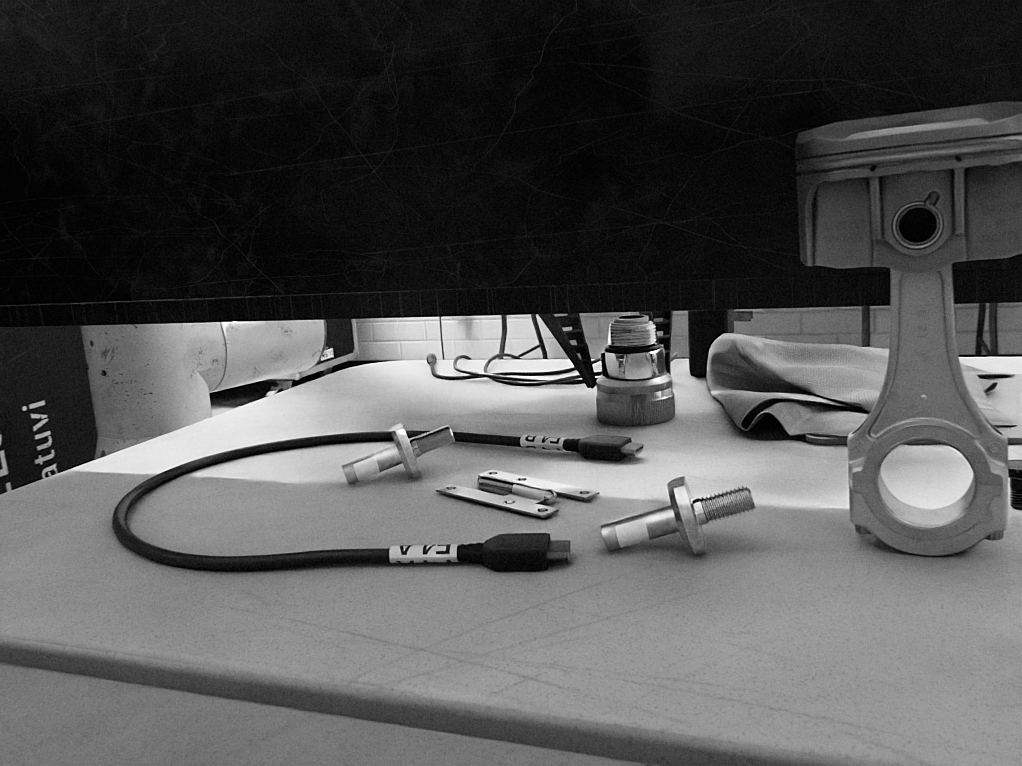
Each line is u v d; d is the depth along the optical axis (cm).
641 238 47.7
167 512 52.8
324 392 84.1
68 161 60.1
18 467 119.8
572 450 58.0
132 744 29.5
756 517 45.1
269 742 29.0
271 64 53.4
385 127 51.6
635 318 64.3
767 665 31.4
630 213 47.6
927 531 38.7
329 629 36.5
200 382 100.4
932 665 30.6
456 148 50.3
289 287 56.0
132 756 28.8
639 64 46.0
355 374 92.0
